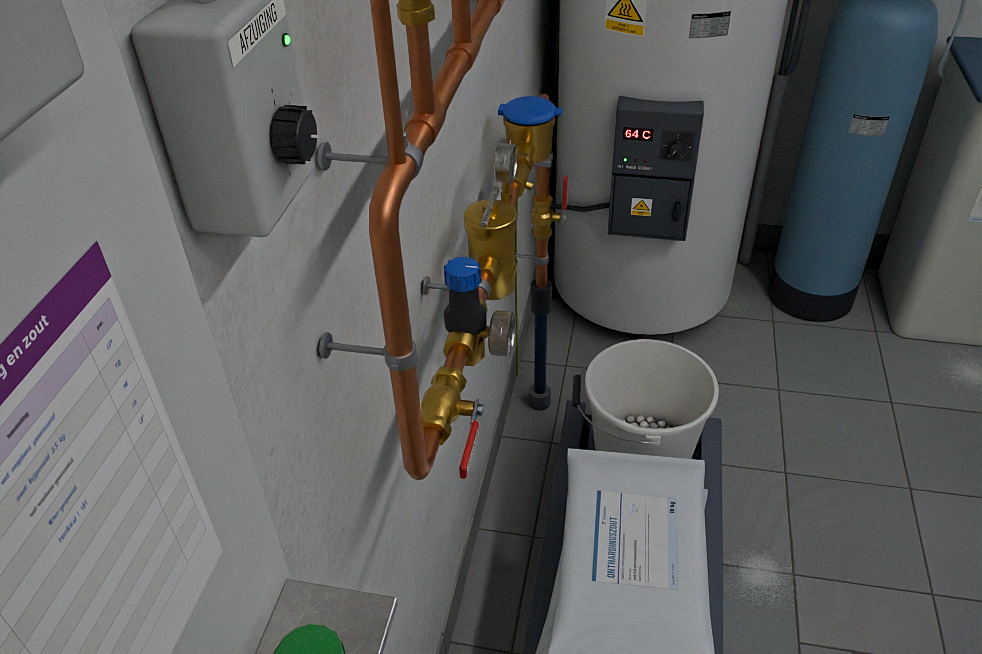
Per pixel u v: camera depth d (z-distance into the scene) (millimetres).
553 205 2356
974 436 2214
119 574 525
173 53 509
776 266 2599
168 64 515
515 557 1984
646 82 1963
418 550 1456
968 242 2262
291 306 808
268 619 770
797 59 2361
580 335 2568
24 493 432
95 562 499
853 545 1977
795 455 2187
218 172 561
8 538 424
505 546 2008
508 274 1343
